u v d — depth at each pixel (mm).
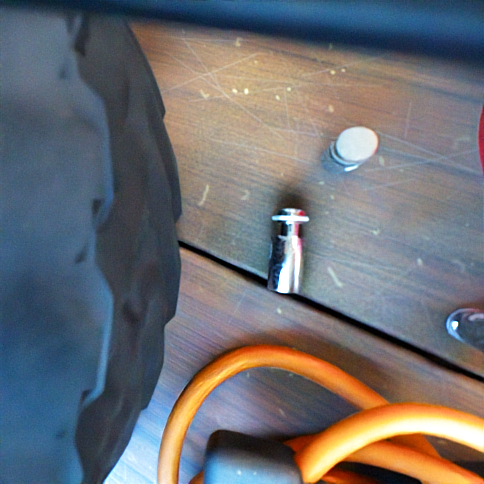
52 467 95
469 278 148
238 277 184
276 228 176
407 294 156
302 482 136
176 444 182
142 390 164
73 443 95
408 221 155
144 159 116
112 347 92
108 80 95
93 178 87
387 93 157
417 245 154
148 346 141
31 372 86
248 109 179
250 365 174
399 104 155
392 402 159
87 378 90
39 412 88
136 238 104
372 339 162
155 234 126
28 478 92
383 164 158
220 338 188
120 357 108
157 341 143
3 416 86
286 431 177
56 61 88
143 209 111
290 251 164
